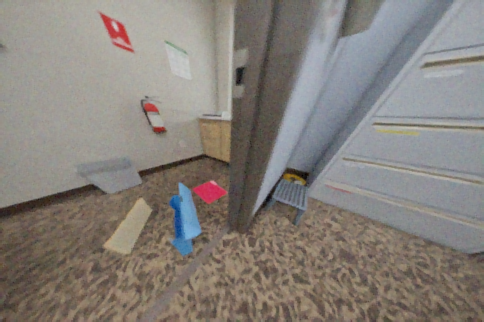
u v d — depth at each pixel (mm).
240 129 281
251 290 448
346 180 792
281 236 666
